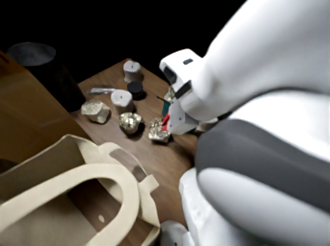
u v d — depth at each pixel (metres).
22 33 1.722
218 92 0.162
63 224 0.281
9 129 0.215
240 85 0.137
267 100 0.120
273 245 0.084
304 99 0.110
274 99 0.118
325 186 0.058
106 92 0.566
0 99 0.189
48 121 0.256
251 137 0.082
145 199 0.227
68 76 0.414
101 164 0.244
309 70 0.109
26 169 0.219
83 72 1.622
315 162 0.065
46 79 0.368
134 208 0.211
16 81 0.185
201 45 2.316
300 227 0.066
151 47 2.081
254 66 0.117
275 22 0.096
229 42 0.125
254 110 0.112
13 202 0.167
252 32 0.107
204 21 2.821
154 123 0.462
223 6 0.976
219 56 0.137
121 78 0.624
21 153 0.244
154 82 0.640
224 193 0.089
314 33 0.089
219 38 0.139
